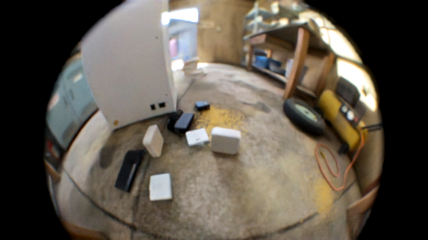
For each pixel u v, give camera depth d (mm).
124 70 241
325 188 232
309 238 132
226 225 208
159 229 188
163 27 179
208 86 809
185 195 258
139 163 301
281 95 820
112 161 307
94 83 185
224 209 236
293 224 183
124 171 263
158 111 465
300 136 426
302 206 214
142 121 480
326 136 452
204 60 2361
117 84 269
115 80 249
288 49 708
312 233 140
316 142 404
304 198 230
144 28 137
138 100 378
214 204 245
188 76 1134
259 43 888
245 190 269
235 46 1966
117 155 329
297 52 369
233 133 287
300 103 540
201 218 220
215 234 192
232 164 325
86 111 519
